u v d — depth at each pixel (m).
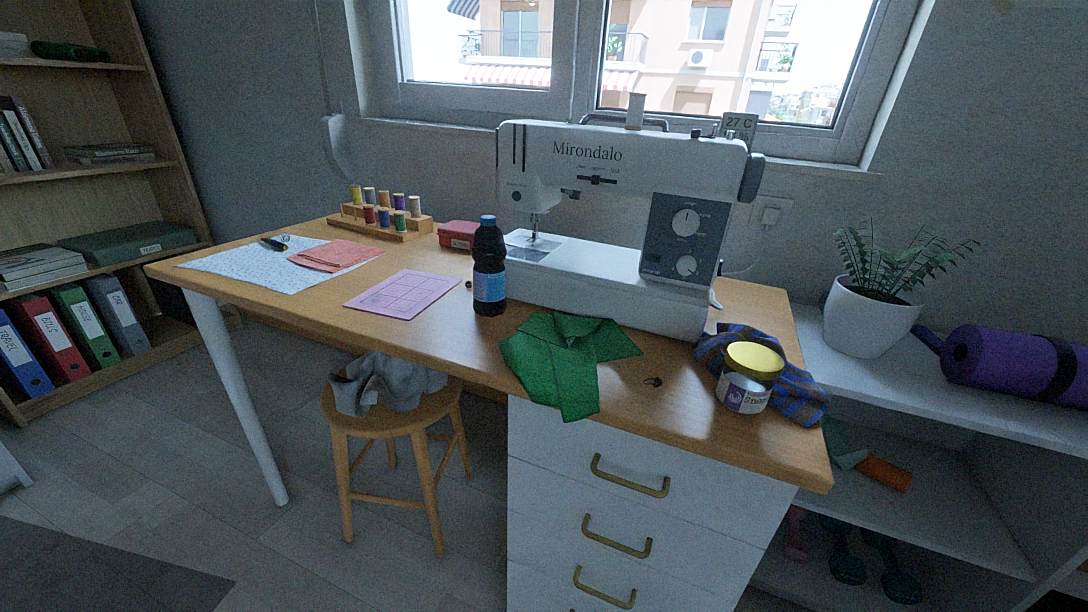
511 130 0.638
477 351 0.599
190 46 1.430
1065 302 0.838
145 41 1.502
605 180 0.614
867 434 1.049
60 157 1.461
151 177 1.691
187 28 1.400
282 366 1.719
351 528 1.065
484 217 0.623
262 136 1.486
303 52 1.268
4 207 1.367
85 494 1.146
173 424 1.398
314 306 0.686
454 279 0.810
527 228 1.240
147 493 1.164
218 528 1.089
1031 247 0.822
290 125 1.414
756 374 0.468
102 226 1.610
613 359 0.601
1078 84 0.704
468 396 1.627
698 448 0.474
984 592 0.843
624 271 0.681
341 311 0.677
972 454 0.973
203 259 0.827
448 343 0.613
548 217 1.198
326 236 0.995
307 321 0.656
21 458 1.235
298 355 1.794
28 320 1.312
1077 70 0.697
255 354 1.780
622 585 0.671
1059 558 0.710
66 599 0.916
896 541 1.047
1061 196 0.773
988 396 0.716
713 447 0.465
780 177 0.937
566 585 0.738
